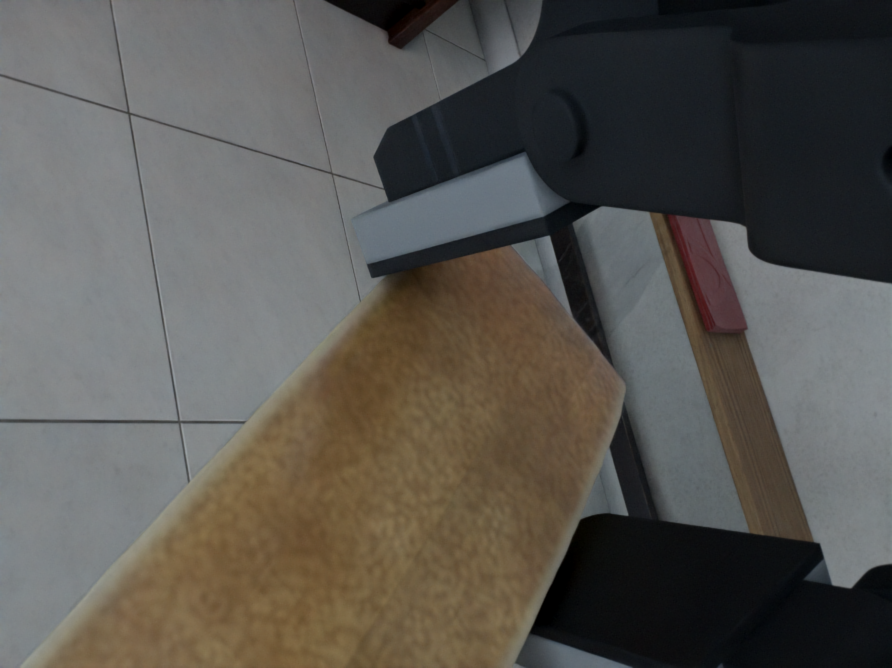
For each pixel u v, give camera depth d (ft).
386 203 0.368
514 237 0.290
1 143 4.194
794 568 0.325
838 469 6.156
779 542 0.344
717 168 0.216
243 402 4.739
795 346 6.379
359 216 0.361
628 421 6.624
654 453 6.972
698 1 0.243
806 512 6.265
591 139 0.245
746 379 6.235
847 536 6.096
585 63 0.237
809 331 6.328
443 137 0.324
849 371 6.153
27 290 4.039
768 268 6.528
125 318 4.373
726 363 6.056
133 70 4.953
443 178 0.331
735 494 6.572
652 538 0.387
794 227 0.186
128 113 4.829
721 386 5.853
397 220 0.340
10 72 4.361
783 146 0.182
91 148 4.565
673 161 0.226
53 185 4.325
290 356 5.105
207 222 4.979
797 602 0.317
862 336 6.116
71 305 4.178
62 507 3.822
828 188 0.177
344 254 5.764
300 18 6.271
